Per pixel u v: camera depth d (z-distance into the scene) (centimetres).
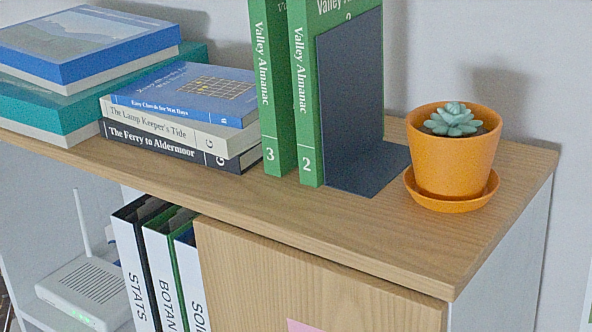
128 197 128.5
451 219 63.7
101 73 87.7
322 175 70.7
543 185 72.8
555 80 73.2
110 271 118.3
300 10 62.3
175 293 82.4
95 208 124.9
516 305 75.1
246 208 68.3
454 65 79.8
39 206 114.8
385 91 87.2
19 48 89.9
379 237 62.0
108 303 110.5
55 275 118.4
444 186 63.8
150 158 79.9
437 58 80.8
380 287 58.9
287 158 73.3
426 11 79.1
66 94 84.8
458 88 80.8
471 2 75.4
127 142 83.7
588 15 68.4
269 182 72.6
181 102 78.3
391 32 83.1
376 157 75.5
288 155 73.3
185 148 77.8
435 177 63.7
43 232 116.6
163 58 94.4
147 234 80.8
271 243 66.2
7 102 87.2
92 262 121.1
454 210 64.2
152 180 75.0
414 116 66.8
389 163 74.1
